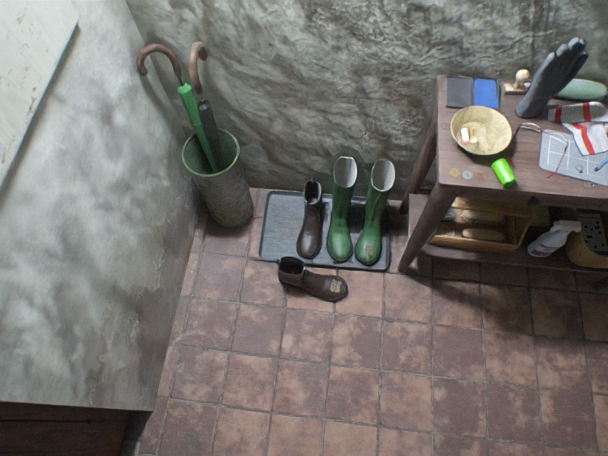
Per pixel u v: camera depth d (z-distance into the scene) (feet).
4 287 2.672
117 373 4.313
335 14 3.651
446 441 5.127
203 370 5.551
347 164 5.516
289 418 5.286
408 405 5.308
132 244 4.380
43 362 3.125
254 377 5.499
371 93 4.469
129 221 4.270
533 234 5.495
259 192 6.615
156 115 4.664
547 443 5.082
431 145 4.743
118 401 4.383
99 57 3.460
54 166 3.045
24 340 2.900
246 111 4.987
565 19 3.416
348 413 5.290
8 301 2.717
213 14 3.795
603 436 5.088
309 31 3.846
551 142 3.734
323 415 5.294
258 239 6.292
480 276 5.975
